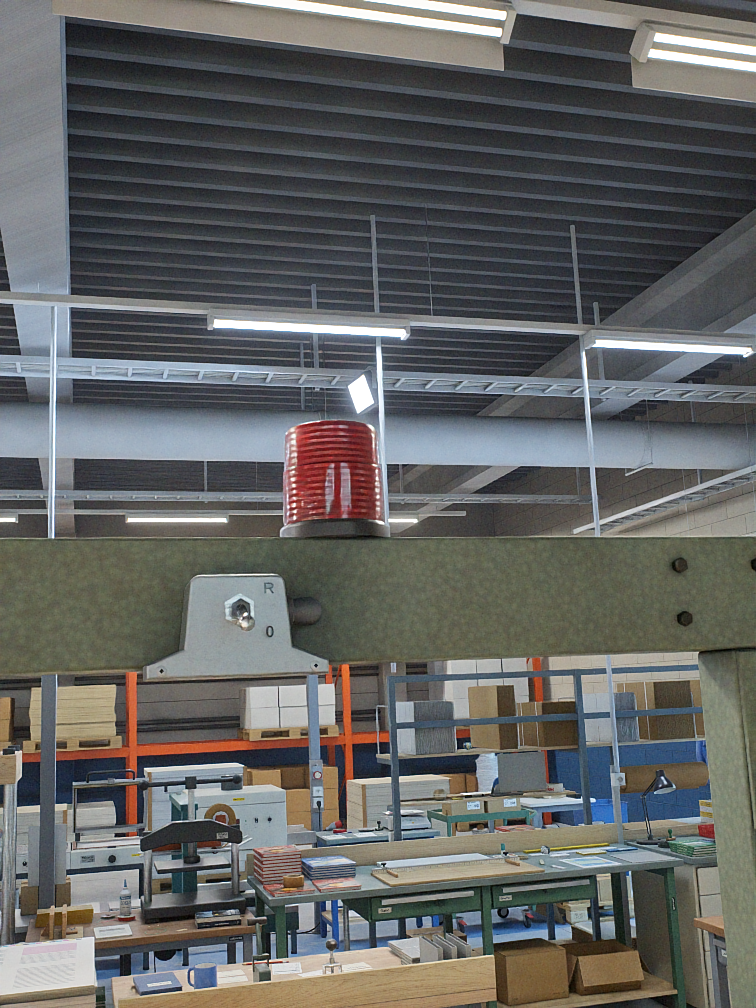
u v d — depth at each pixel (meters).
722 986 4.359
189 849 5.616
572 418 9.772
